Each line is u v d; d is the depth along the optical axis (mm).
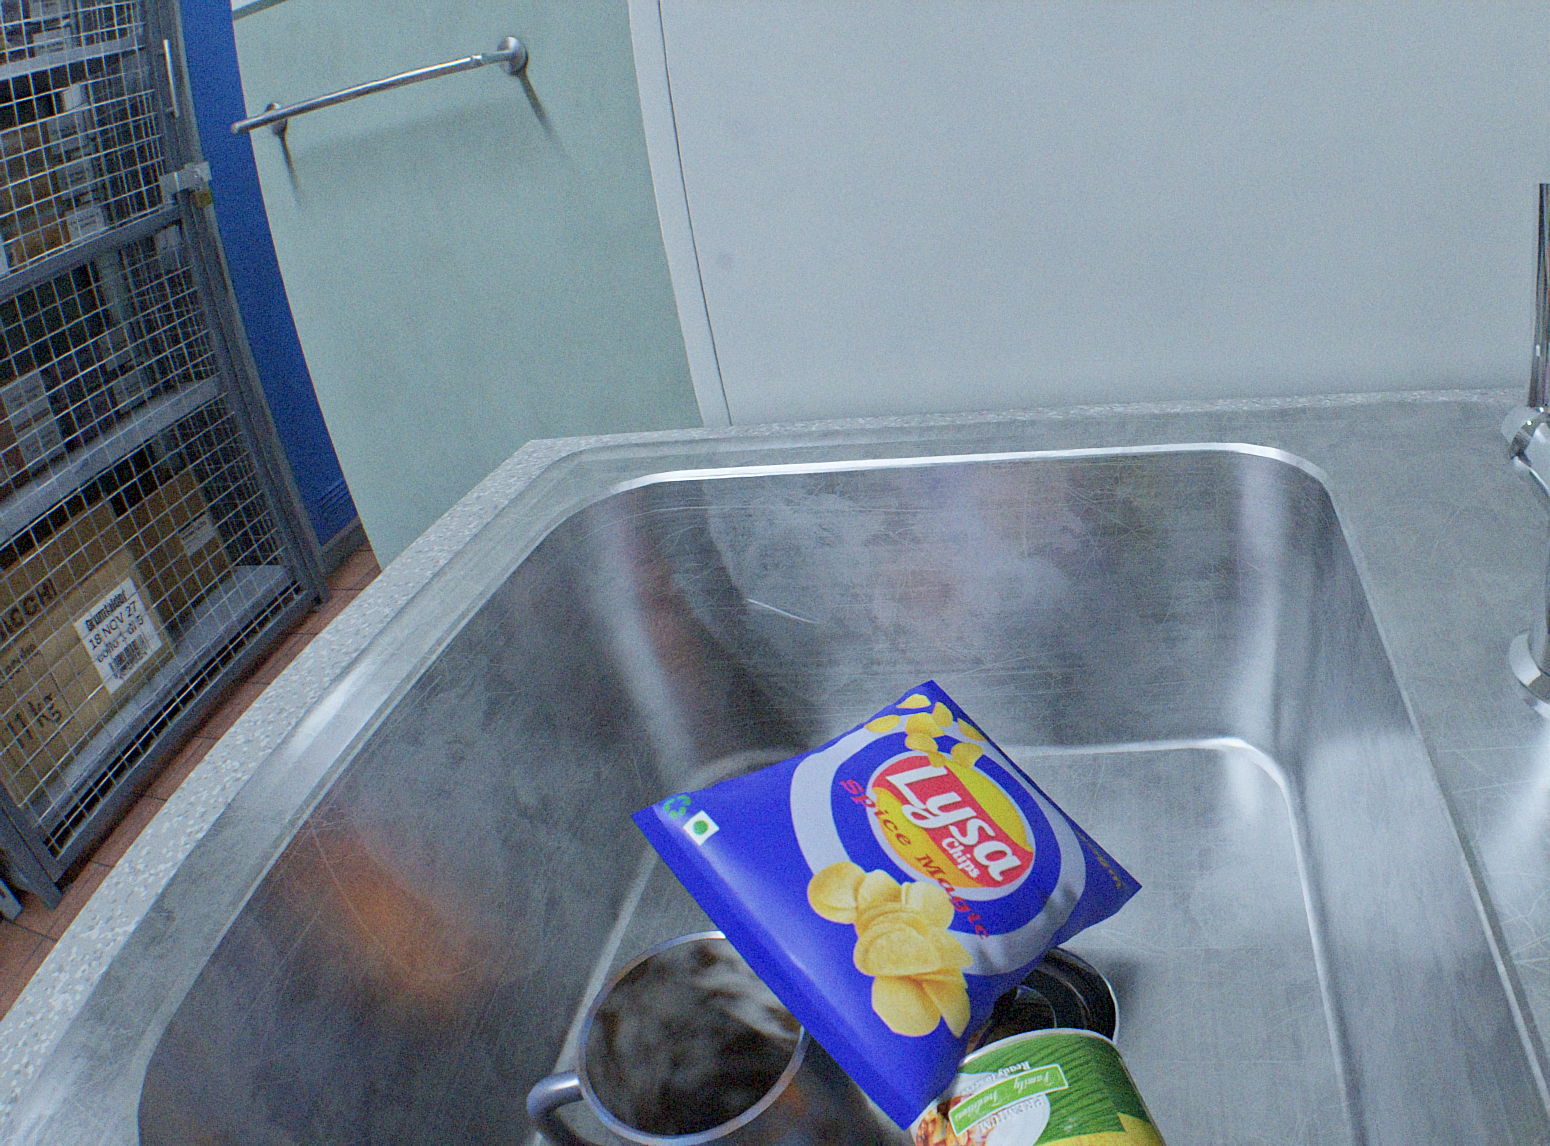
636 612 418
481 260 881
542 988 303
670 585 429
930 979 265
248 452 1546
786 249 443
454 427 958
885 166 432
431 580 321
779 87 408
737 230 435
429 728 275
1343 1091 321
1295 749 465
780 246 442
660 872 396
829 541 435
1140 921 393
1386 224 474
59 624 1027
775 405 477
